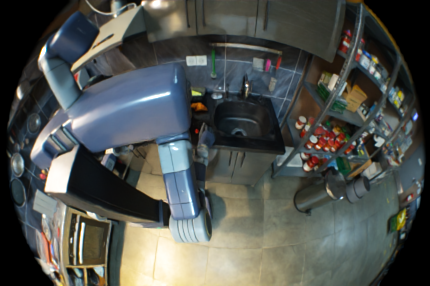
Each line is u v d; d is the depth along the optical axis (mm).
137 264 933
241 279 905
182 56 855
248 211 1363
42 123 387
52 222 330
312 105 1070
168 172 267
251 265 999
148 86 119
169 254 1068
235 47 765
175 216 255
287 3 249
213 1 317
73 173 112
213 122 910
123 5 279
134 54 791
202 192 358
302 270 851
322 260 855
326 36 315
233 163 1032
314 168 1464
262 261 1015
